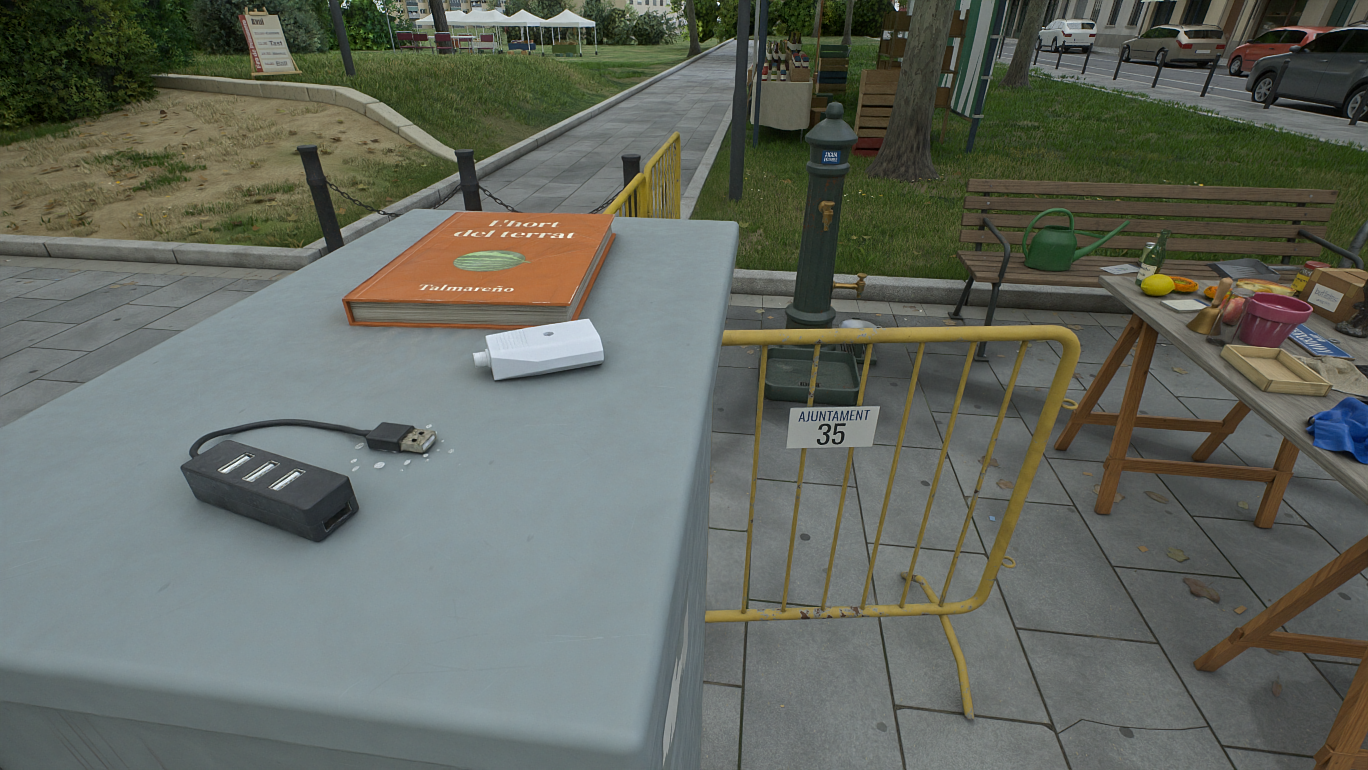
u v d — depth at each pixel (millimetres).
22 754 284
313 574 231
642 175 2541
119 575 230
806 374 3132
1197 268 3222
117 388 346
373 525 253
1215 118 10202
